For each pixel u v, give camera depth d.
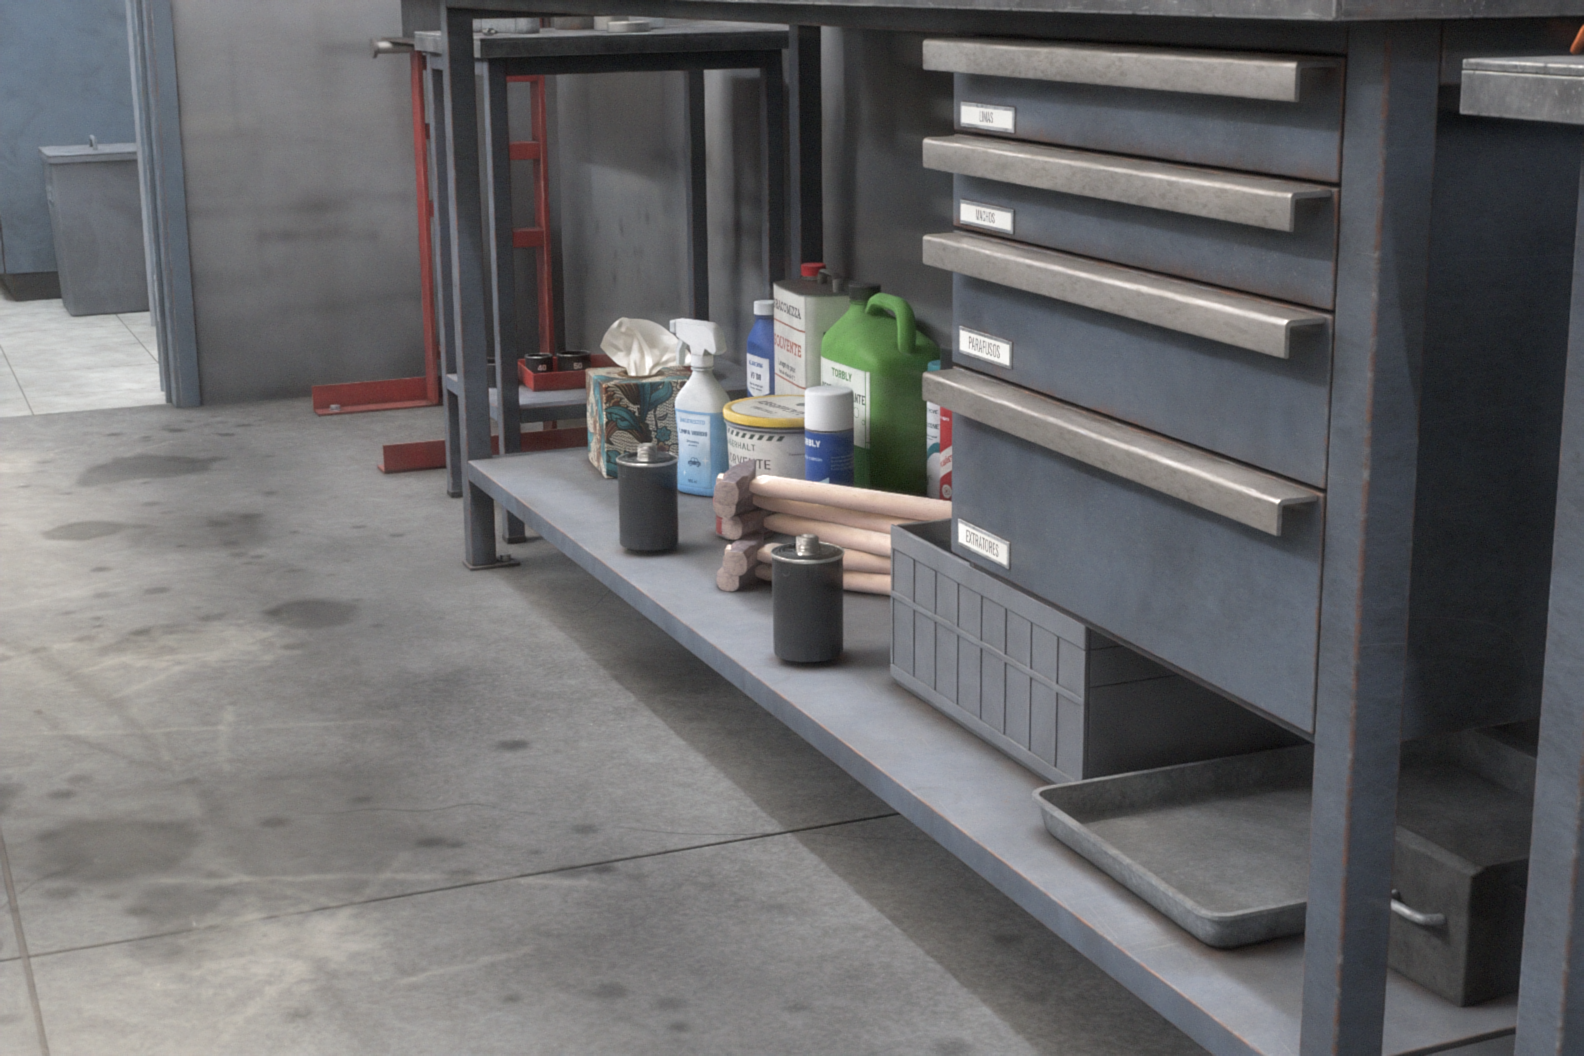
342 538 3.703
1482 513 1.473
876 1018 1.999
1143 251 1.587
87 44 6.331
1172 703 2.021
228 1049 1.954
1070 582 1.736
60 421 4.697
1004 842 1.934
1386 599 1.405
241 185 4.775
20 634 3.188
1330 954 1.466
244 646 3.119
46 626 3.225
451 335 3.909
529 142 4.152
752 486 2.680
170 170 4.704
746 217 4.022
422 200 4.700
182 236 4.744
